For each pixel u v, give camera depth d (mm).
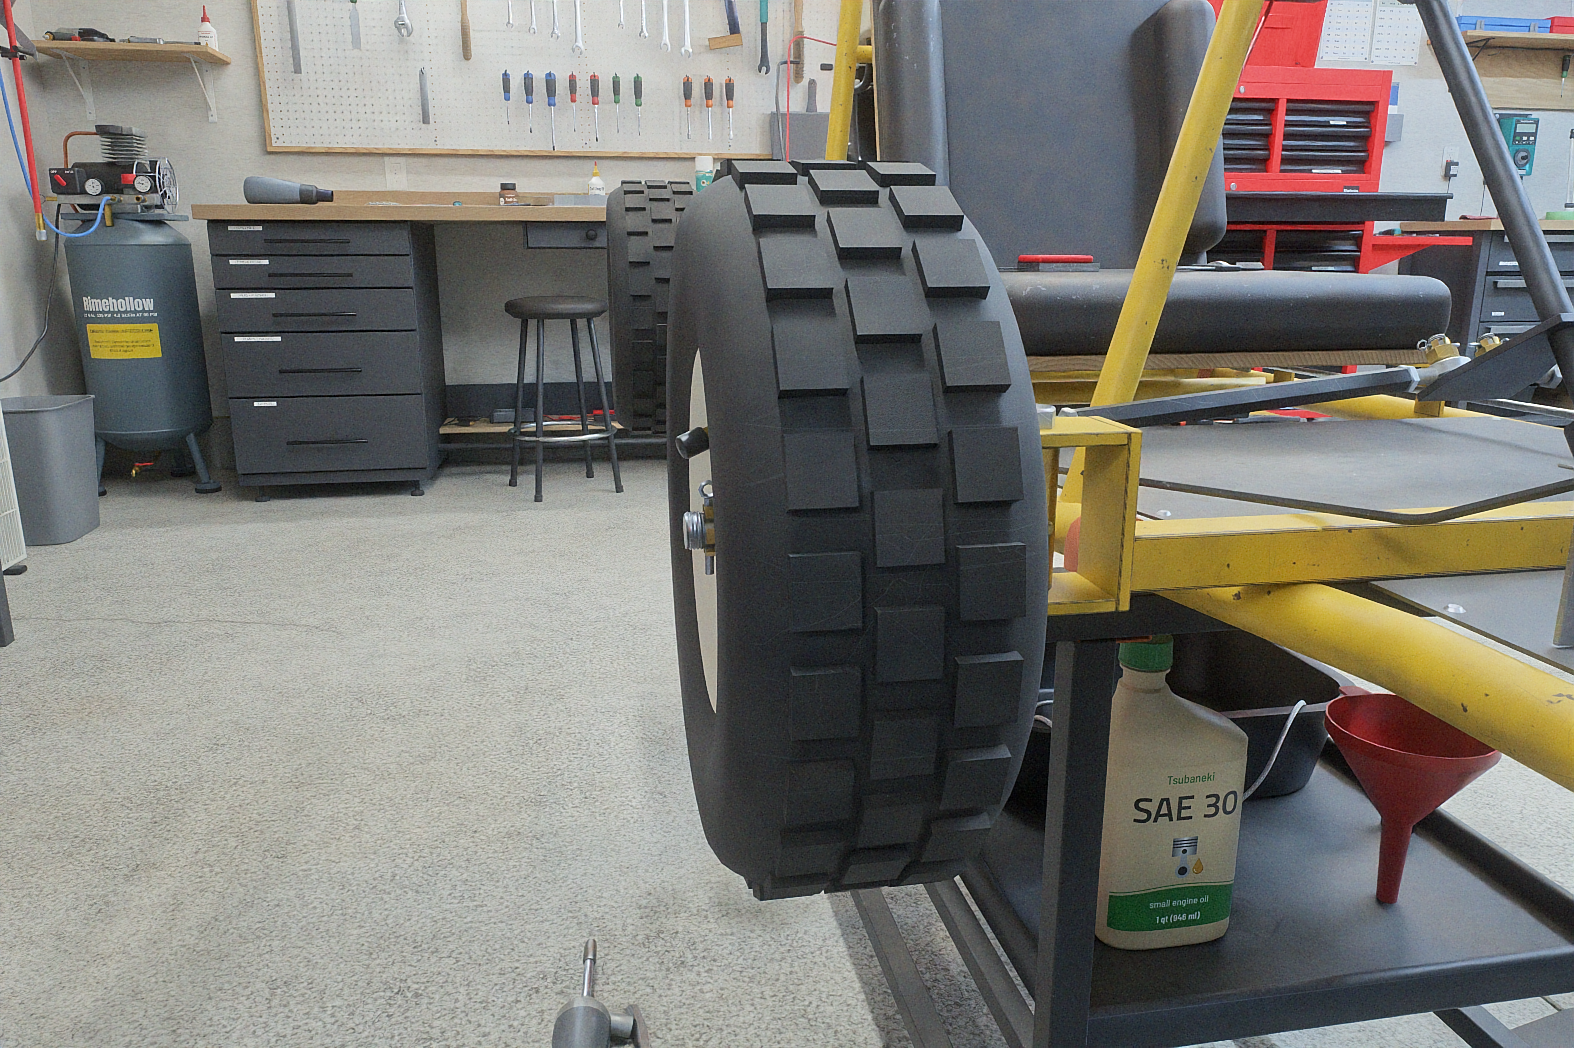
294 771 1740
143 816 1603
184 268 3595
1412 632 427
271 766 1756
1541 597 456
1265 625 490
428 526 3252
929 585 315
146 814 1608
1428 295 892
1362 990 748
